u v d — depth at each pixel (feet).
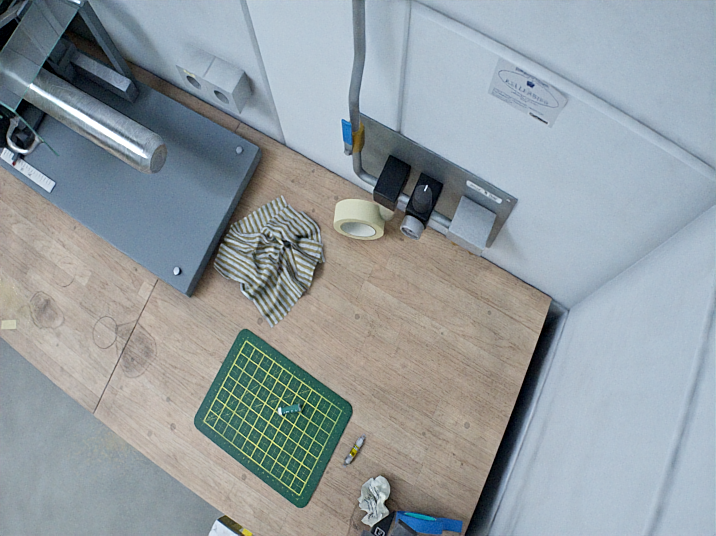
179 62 3.452
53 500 6.274
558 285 3.621
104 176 3.934
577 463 2.516
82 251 3.964
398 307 3.834
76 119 3.342
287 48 2.926
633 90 1.848
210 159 3.950
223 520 4.186
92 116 3.316
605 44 1.752
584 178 2.467
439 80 2.461
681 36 1.538
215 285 3.887
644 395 2.094
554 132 2.315
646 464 1.840
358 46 2.341
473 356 3.744
